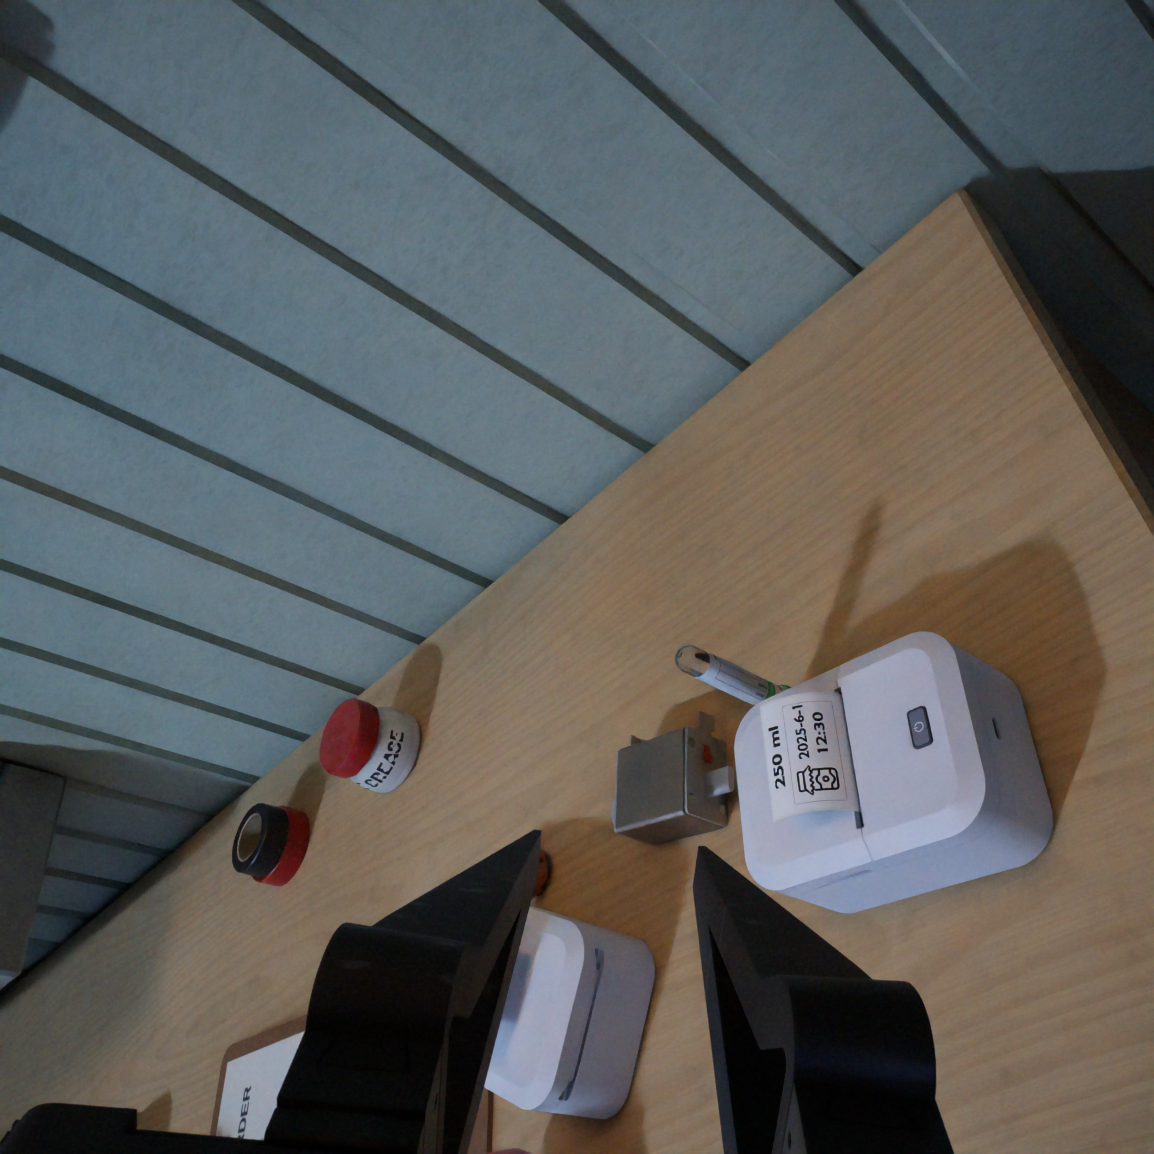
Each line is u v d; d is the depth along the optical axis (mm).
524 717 693
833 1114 146
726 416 650
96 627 799
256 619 809
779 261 610
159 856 1079
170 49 494
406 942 159
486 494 730
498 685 730
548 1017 500
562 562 726
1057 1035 382
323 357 631
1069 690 424
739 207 581
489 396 665
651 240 591
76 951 1145
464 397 663
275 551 754
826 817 424
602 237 595
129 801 995
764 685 492
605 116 535
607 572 683
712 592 601
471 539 763
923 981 425
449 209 566
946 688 406
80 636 805
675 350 651
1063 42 531
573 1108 501
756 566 582
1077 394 473
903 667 423
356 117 524
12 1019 1213
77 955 1139
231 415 658
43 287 580
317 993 153
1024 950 401
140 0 478
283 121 523
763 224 590
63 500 701
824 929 467
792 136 553
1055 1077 378
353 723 758
